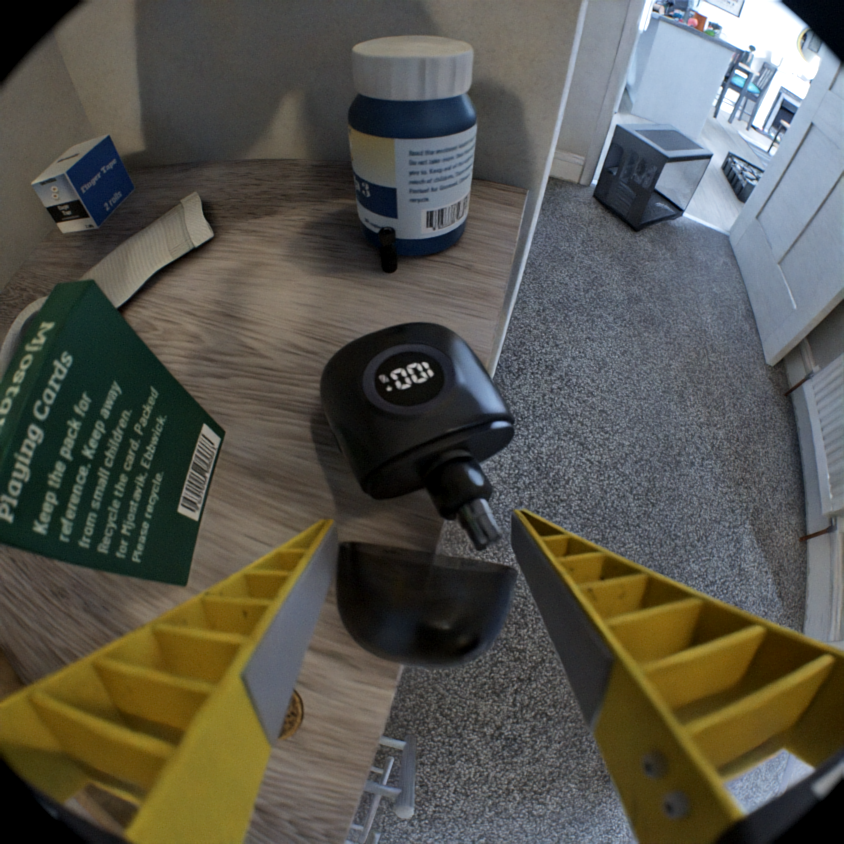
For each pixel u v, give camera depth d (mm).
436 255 201
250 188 236
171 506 116
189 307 185
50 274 208
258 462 149
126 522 93
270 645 62
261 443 152
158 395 106
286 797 93
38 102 161
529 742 713
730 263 1471
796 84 2100
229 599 73
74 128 218
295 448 152
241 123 241
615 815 598
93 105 213
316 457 150
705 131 2397
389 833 597
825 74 599
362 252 201
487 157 237
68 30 130
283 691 63
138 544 98
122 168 227
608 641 54
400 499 144
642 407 1104
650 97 2093
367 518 141
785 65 2052
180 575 121
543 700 760
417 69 112
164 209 231
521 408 1092
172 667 59
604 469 1017
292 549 101
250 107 227
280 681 63
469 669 797
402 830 603
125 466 93
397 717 742
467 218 217
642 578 73
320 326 178
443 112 132
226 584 80
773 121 2742
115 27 144
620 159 1424
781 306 1122
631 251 1430
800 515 943
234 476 146
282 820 88
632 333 1230
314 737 105
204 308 184
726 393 1140
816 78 680
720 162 2073
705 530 936
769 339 1193
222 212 223
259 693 53
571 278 1331
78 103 205
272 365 169
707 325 1273
